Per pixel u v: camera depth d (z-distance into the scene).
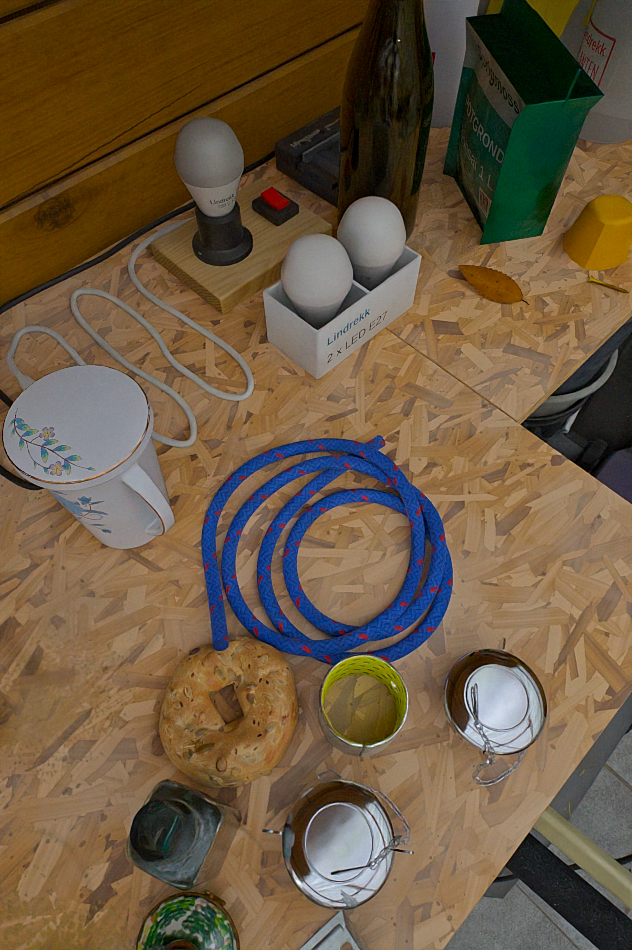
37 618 0.448
